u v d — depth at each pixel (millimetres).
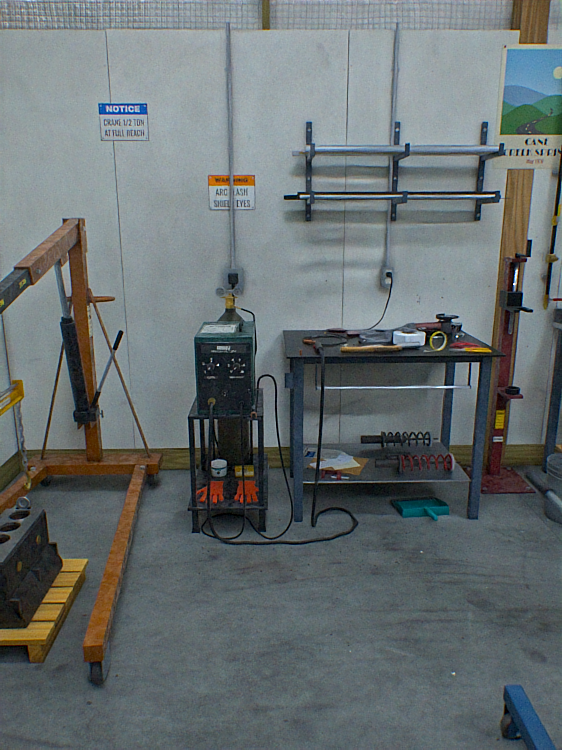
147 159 3110
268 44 2984
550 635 2137
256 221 3202
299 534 2829
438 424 3522
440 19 3082
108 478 3451
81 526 2910
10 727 1756
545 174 3172
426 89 3053
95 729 1748
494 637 2127
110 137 3077
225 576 2497
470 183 3176
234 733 1733
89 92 3022
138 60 2989
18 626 2034
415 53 3009
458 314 3356
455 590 2398
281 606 2302
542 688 1895
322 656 2038
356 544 2740
